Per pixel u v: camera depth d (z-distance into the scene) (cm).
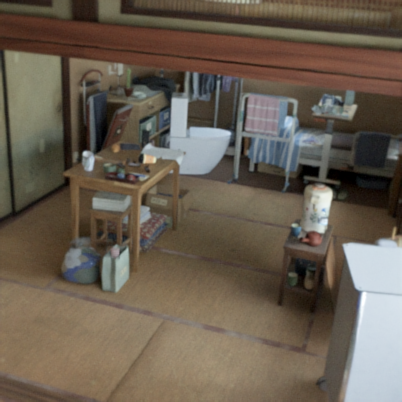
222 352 342.6
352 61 186.5
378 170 598.5
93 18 211.2
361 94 667.6
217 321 372.1
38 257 437.3
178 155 459.4
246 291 408.7
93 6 209.6
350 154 605.4
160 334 355.5
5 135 475.5
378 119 671.2
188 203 512.4
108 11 210.2
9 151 479.8
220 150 625.2
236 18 195.7
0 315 364.5
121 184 396.9
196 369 326.8
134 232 411.5
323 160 602.9
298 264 404.6
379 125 673.2
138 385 311.7
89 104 550.8
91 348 339.0
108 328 358.3
